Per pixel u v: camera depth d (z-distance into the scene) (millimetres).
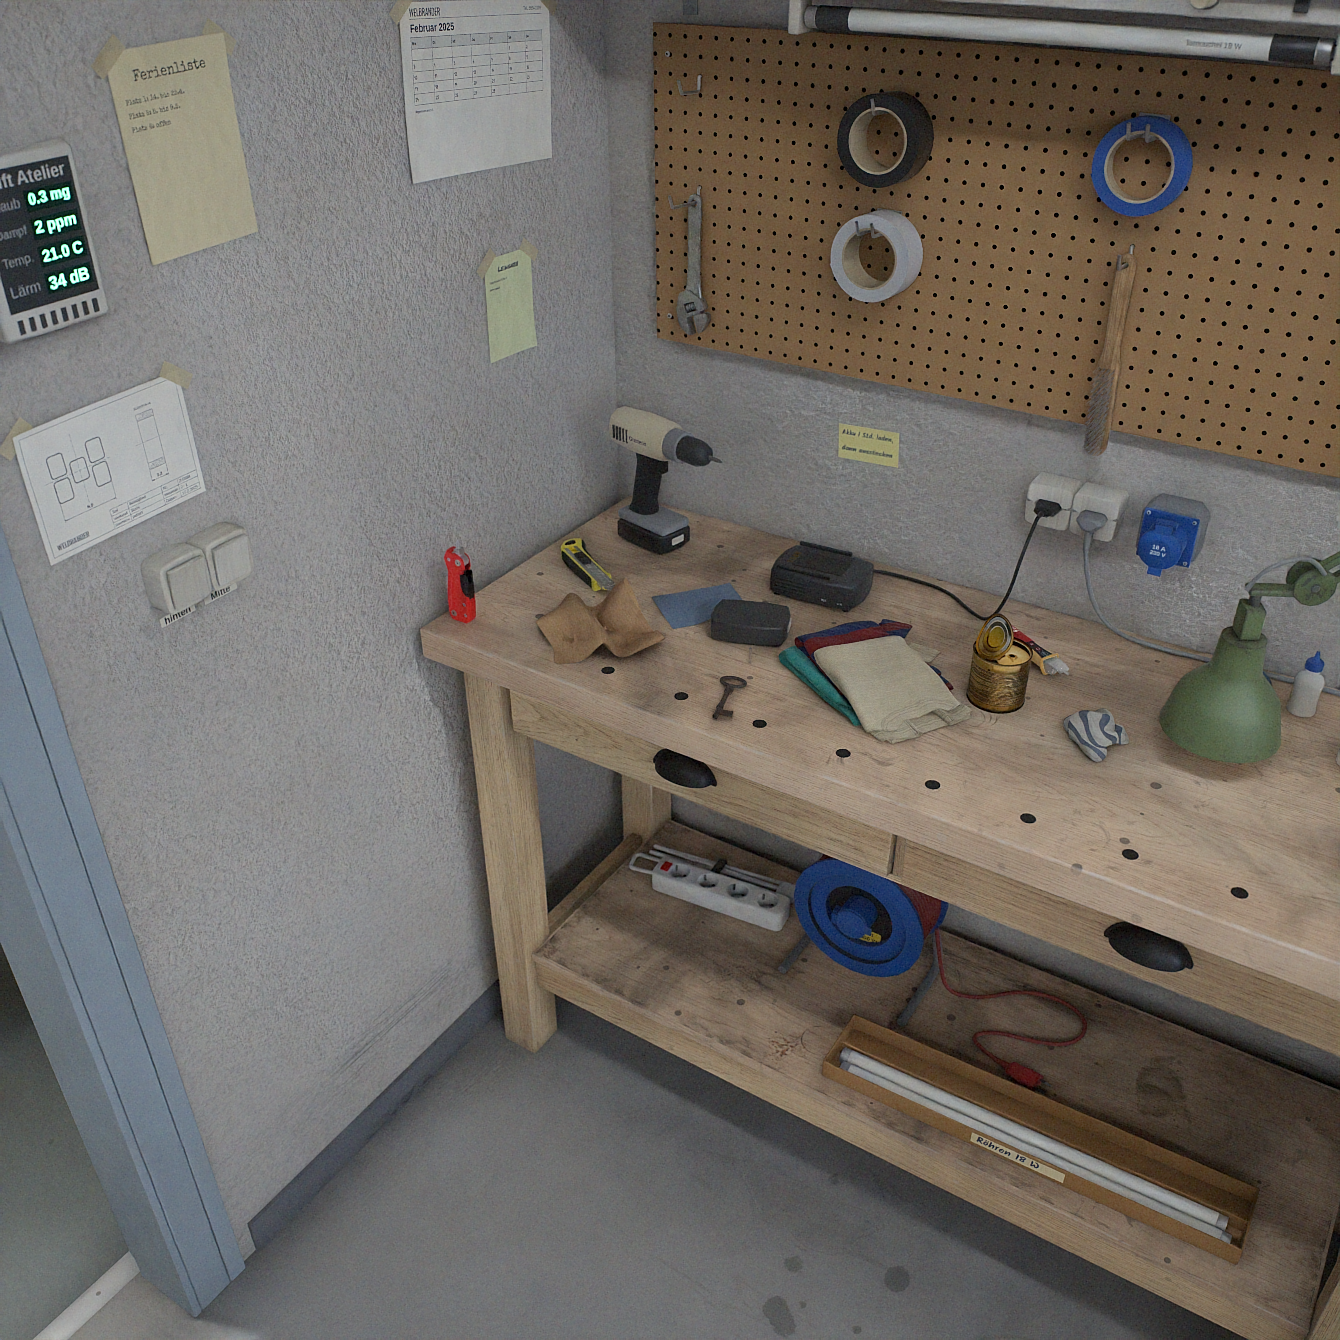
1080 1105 1920
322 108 1466
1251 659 1463
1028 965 2167
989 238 1662
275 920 1811
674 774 1742
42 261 1205
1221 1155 1840
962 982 2136
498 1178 2103
